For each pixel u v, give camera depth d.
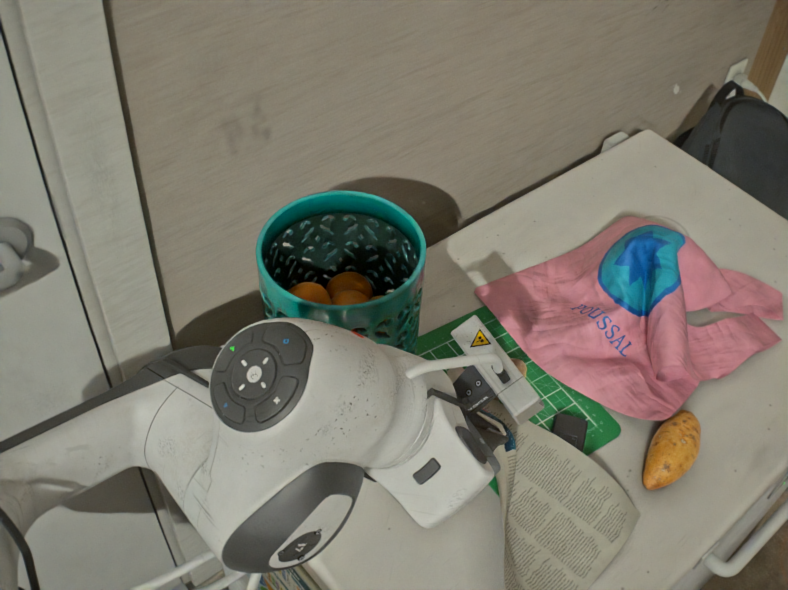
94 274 0.889
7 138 0.731
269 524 0.510
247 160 0.957
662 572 0.832
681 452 0.876
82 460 0.540
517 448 0.921
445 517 0.578
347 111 1.017
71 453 0.530
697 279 1.035
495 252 1.138
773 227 1.211
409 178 1.189
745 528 1.287
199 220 0.966
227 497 0.510
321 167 1.051
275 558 0.526
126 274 0.922
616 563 0.837
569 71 1.289
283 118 0.953
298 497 0.509
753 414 0.974
